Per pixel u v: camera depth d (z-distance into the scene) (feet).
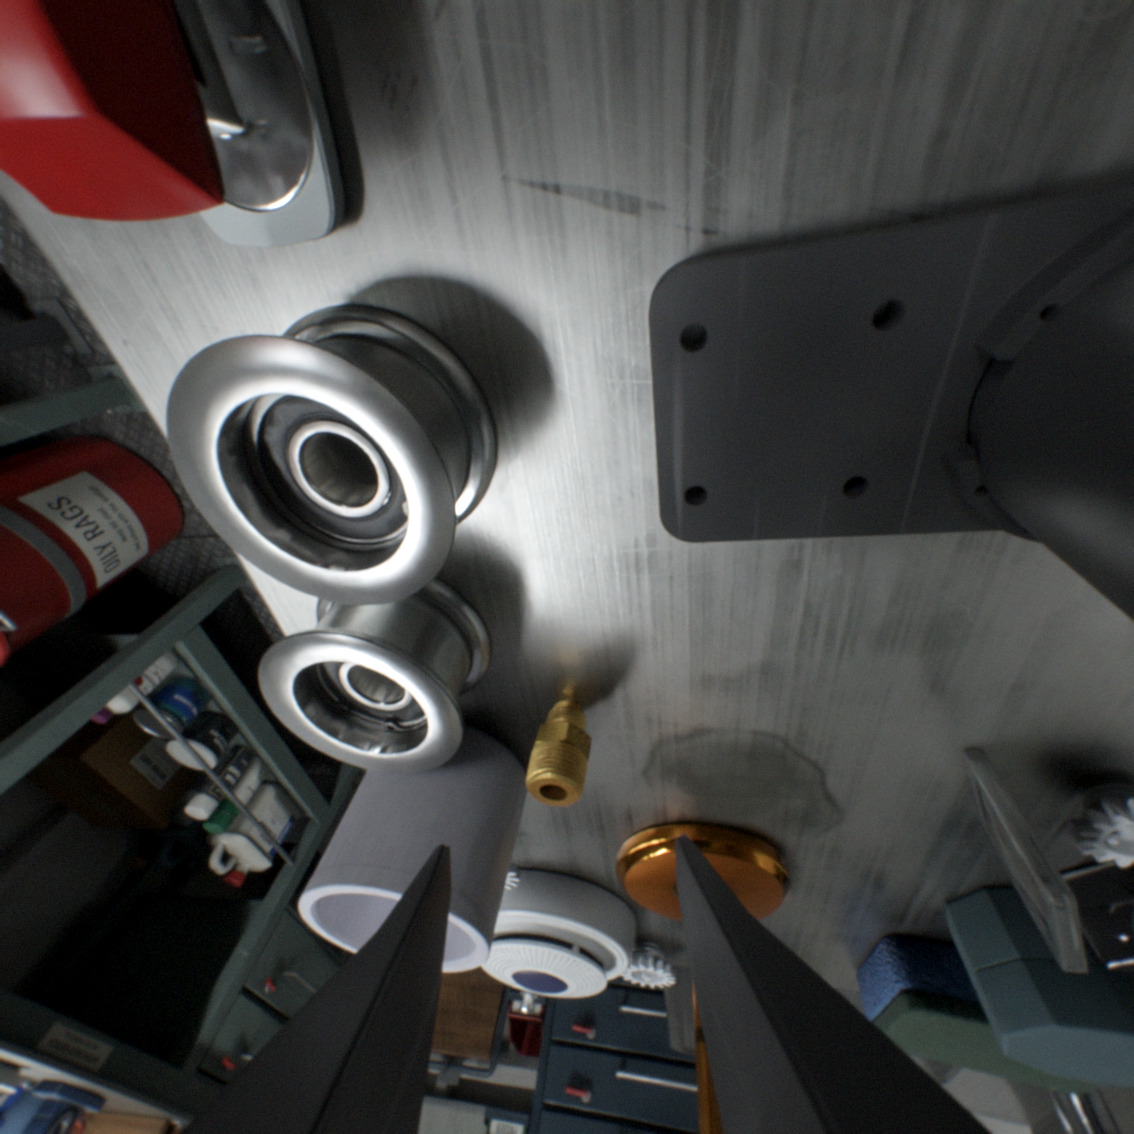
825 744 0.677
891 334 0.366
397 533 0.468
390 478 0.441
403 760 0.617
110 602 5.305
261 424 0.420
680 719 0.688
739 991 0.279
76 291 0.468
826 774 0.712
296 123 0.349
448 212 0.390
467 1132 5.176
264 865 5.175
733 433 0.423
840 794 0.734
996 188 0.342
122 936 5.216
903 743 0.655
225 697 4.528
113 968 5.000
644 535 0.531
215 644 5.474
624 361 0.435
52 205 0.294
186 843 5.054
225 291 0.448
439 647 0.579
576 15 0.323
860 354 0.376
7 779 3.127
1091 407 0.278
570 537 0.546
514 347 0.441
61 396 3.414
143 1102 3.788
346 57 0.350
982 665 0.566
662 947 1.135
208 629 5.345
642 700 0.677
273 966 5.034
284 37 0.327
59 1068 3.310
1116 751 0.610
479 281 0.415
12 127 0.245
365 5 0.335
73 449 3.913
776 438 0.421
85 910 5.447
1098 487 0.269
